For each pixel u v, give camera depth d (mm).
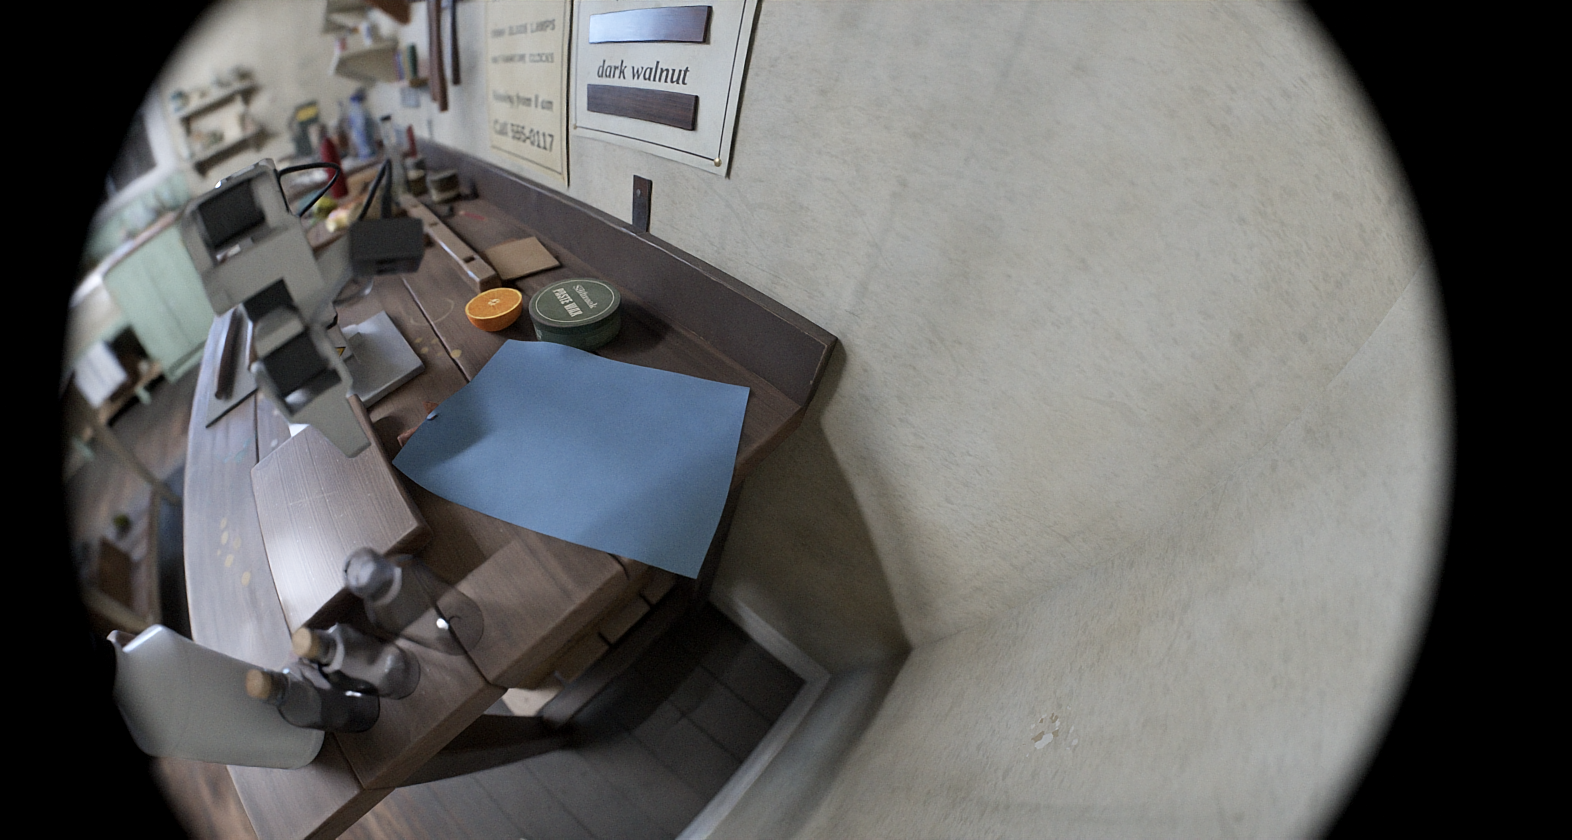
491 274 431
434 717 170
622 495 311
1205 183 118
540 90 406
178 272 681
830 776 454
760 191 327
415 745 154
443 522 258
